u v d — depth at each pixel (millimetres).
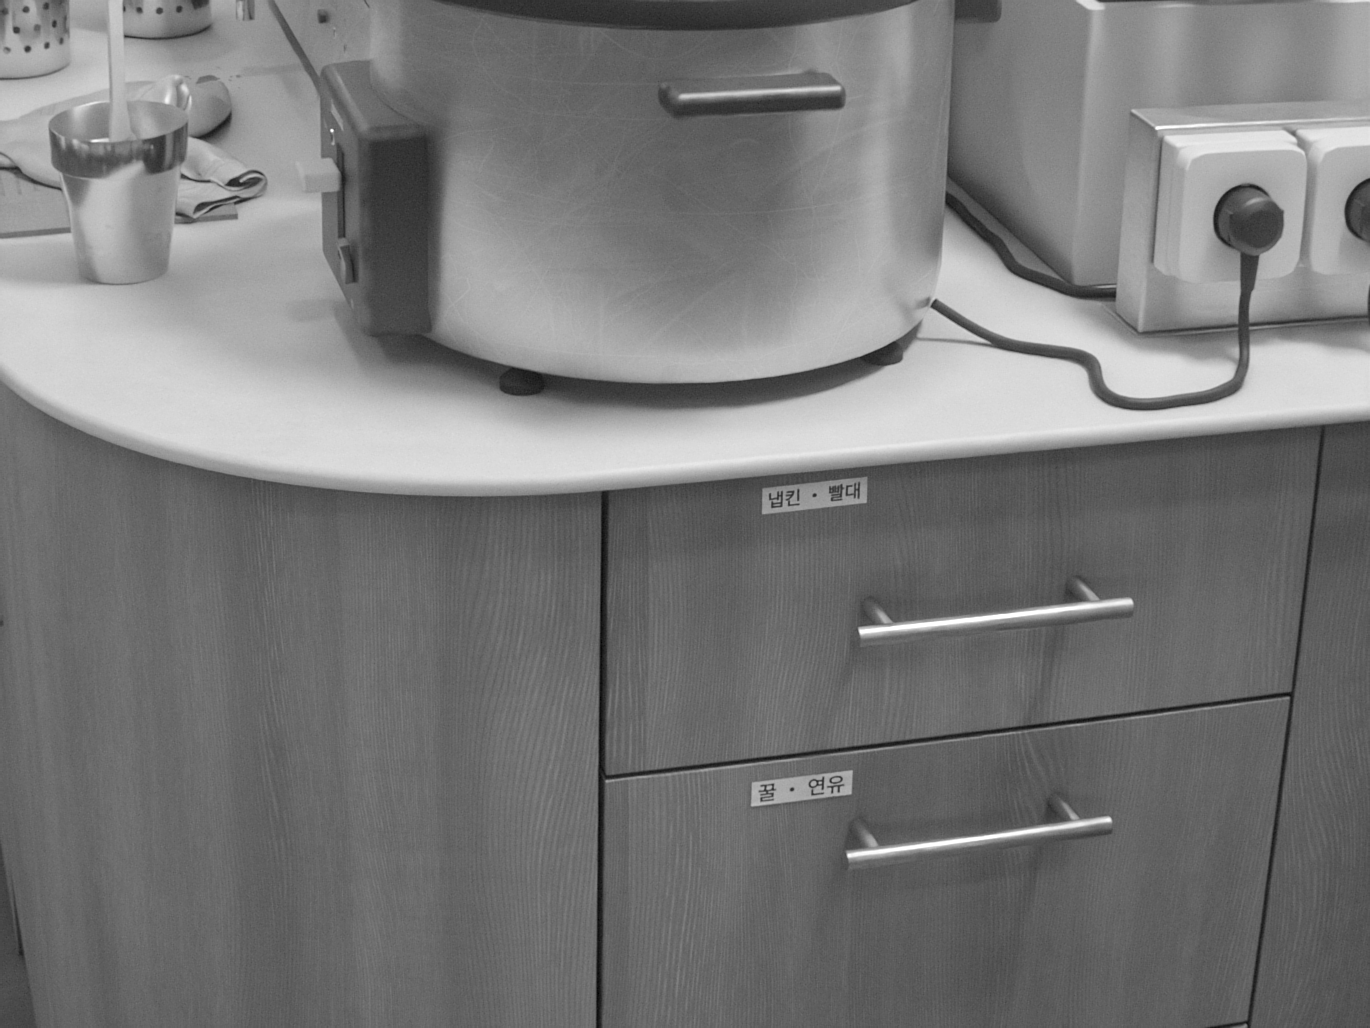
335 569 1719
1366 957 1997
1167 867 1918
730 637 1764
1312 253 1855
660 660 1757
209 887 1841
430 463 1685
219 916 1846
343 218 1812
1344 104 1893
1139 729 1869
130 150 1882
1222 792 1906
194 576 1756
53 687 1904
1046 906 1904
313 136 2223
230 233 2026
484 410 1755
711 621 1756
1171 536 1819
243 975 1855
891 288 1791
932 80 1775
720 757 1794
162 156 1897
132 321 1874
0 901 2950
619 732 1769
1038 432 1745
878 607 1767
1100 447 1781
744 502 1731
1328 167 1834
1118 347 1870
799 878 1844
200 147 2107
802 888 1847
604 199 1703
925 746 1830
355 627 1731
